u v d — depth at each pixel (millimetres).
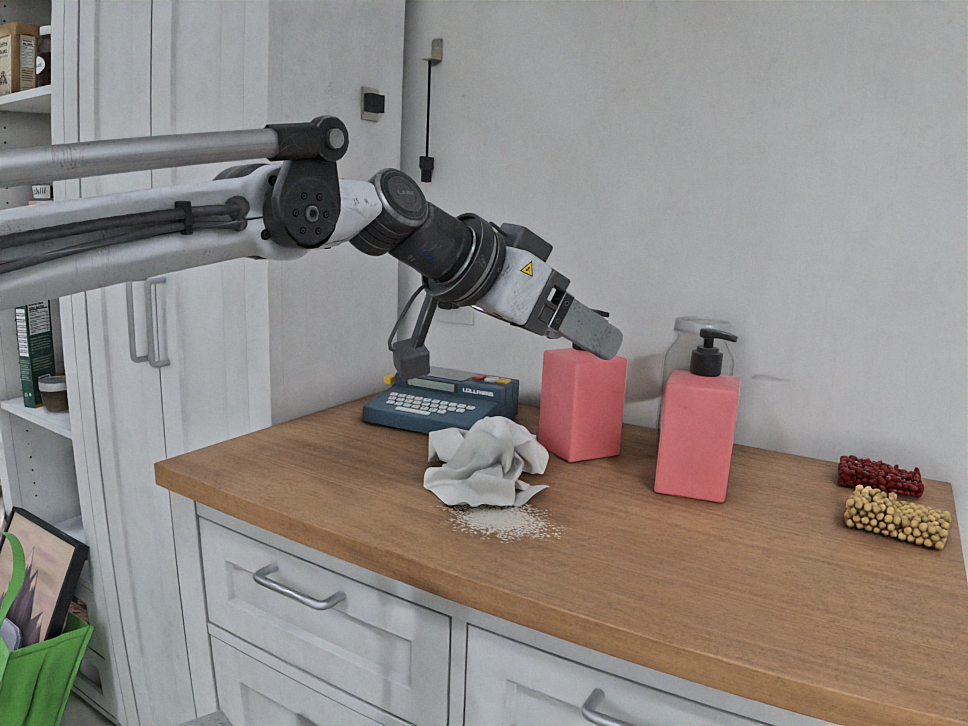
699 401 744
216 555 803
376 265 1117
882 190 817
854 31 799
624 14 941
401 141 1163
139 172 1042
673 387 751
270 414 968
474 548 641
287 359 981
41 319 1412
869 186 824
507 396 1002
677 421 757
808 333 892
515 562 618
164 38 967
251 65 881
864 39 795
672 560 629
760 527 700
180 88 974
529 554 634
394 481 789
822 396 895
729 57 882
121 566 1274
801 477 840
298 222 390
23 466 1517
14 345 1466
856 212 837
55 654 1247
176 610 1198
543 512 724
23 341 1384
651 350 1006
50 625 1259
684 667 500
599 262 1024
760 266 910
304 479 781
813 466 879
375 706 712
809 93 840
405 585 654
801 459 904
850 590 575
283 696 789
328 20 943
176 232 352
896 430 854
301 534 686
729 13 871
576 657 570
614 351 594
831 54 818
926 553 640
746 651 491
